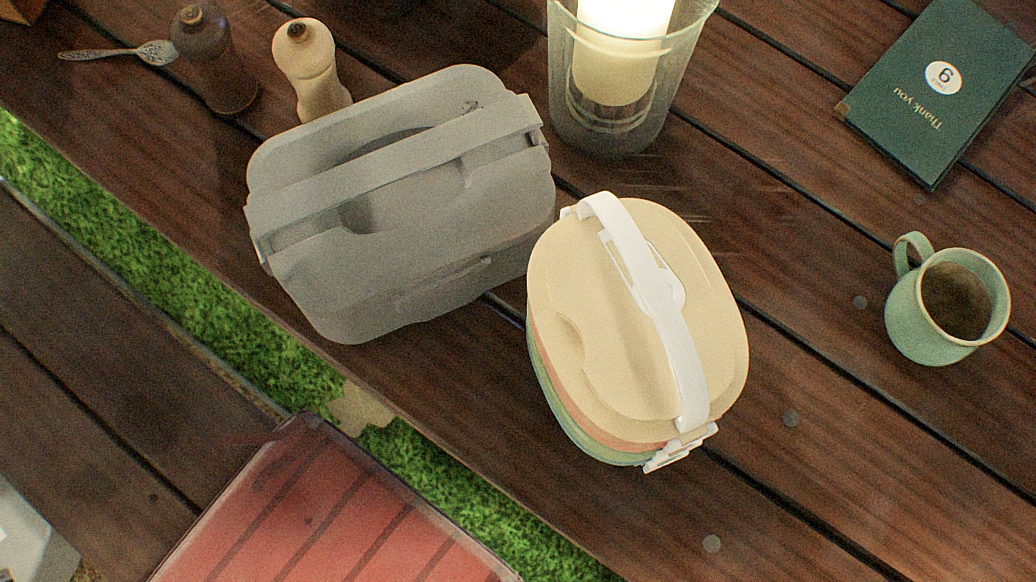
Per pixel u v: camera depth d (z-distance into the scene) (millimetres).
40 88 864
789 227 817
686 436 588
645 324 603
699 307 608
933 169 828
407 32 885
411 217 708
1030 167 842
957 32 884
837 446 749
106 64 874
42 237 1142
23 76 870
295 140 715
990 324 713
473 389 764
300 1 898
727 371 593
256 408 1072
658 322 545
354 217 708
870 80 861
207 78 790
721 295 621
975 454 747
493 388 765
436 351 775
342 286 673
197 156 838
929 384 767
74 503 1026
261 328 1573
